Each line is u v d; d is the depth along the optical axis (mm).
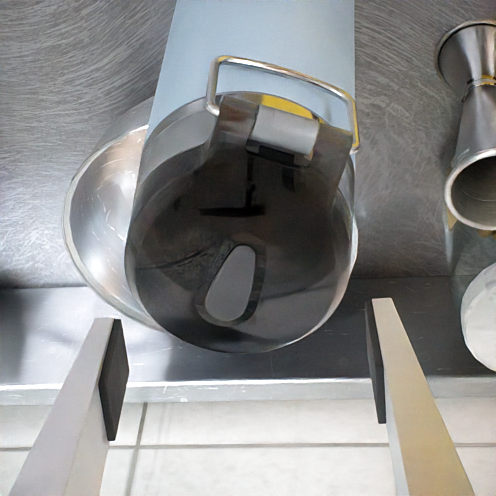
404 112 630
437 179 659
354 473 634
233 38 419
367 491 624
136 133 639
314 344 672
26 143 664
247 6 436
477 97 553
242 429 667
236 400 667
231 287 378
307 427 663
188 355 677
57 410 260
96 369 276
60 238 712
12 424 692
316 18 443
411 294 696
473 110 544
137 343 690
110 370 279
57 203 693
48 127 655
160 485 643
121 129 580
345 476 633
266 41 417
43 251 721
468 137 525
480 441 642
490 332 554
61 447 246
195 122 384
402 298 694
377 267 708
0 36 618
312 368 657
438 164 651
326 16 451
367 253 701
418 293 696
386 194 669
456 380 641
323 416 668
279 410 675
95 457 264
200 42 426
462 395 648
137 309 654
